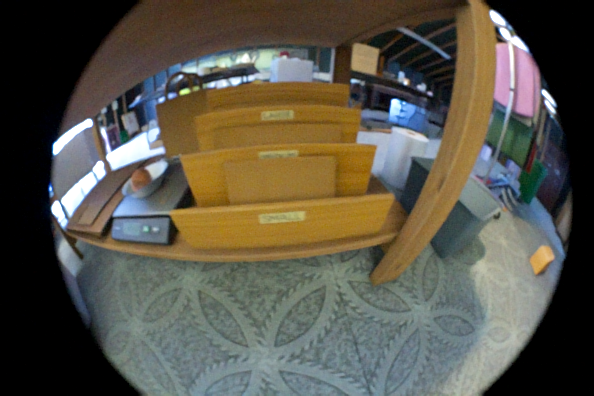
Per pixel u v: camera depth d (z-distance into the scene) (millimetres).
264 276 433
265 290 398
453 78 3382
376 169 1018
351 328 318
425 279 415
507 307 182
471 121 128
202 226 232
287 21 247
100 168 1137
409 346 247
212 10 117
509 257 377
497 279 317
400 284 414
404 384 152
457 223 395
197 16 115
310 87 375
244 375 189
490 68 70
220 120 301
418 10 95
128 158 1269
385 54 3448
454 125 152
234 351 239
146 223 242
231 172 268
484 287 318
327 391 173
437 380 120
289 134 342
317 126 345
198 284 370
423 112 2422
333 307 369
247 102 367
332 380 200
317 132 352
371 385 174
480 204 466
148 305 246
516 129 409
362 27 251
